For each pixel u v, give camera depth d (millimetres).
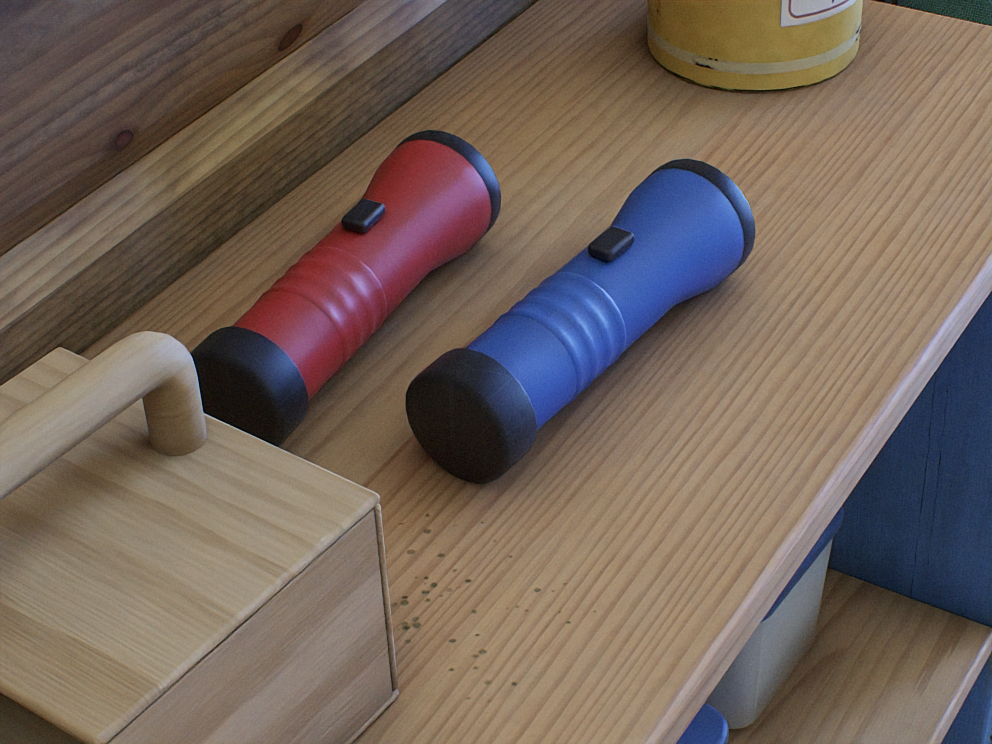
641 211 774
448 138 817
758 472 712
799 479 707
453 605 660
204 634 524
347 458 728
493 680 630
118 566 548
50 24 723
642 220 770
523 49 1000
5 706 623
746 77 945
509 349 705
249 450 590
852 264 823
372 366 776
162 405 577
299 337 725
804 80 949
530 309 724
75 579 545
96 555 553
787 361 768
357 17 921
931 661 1171
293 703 569
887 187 874
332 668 582
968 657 1173
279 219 871
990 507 1143
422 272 792
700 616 651
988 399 1100
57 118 742
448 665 636
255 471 581
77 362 631
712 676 640
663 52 969
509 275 826
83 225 786
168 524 563
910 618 1202
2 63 707
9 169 727
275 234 861
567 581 667
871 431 731
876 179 880
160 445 588
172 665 515
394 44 943
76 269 782
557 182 888
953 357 1098
